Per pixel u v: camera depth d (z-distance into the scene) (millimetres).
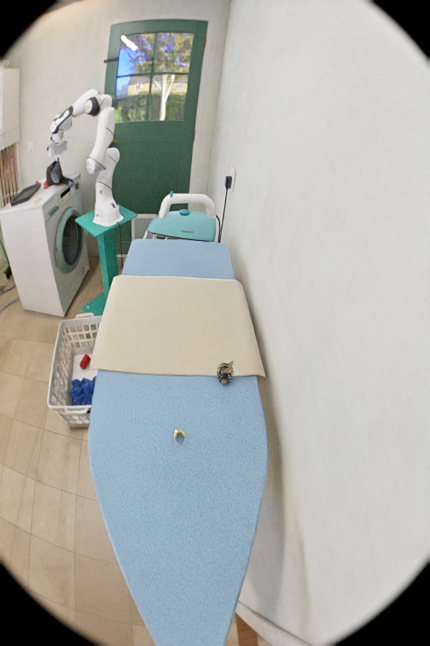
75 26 903
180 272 745
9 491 718
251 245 767
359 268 271
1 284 1805
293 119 425
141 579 224
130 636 441
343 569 189
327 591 198
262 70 577
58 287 1549
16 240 1261
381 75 154
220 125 1438
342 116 261
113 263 1603
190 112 1664
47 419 1131
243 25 749
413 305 175
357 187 260
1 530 533
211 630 175
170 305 639
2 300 1664
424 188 142
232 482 369
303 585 265
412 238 172
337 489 266
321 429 340
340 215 308
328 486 290
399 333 196
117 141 1665
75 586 541
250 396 495
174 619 183
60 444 1061
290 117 438
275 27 421
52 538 672
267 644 470
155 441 402
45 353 1440
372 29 131
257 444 424
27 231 1235
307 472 360
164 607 196
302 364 427
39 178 1684
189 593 221
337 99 262
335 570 204
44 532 673
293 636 210
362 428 242
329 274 346
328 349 344
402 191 177
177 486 352
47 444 1027
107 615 490
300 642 179
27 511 702
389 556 125
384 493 173
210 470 381
